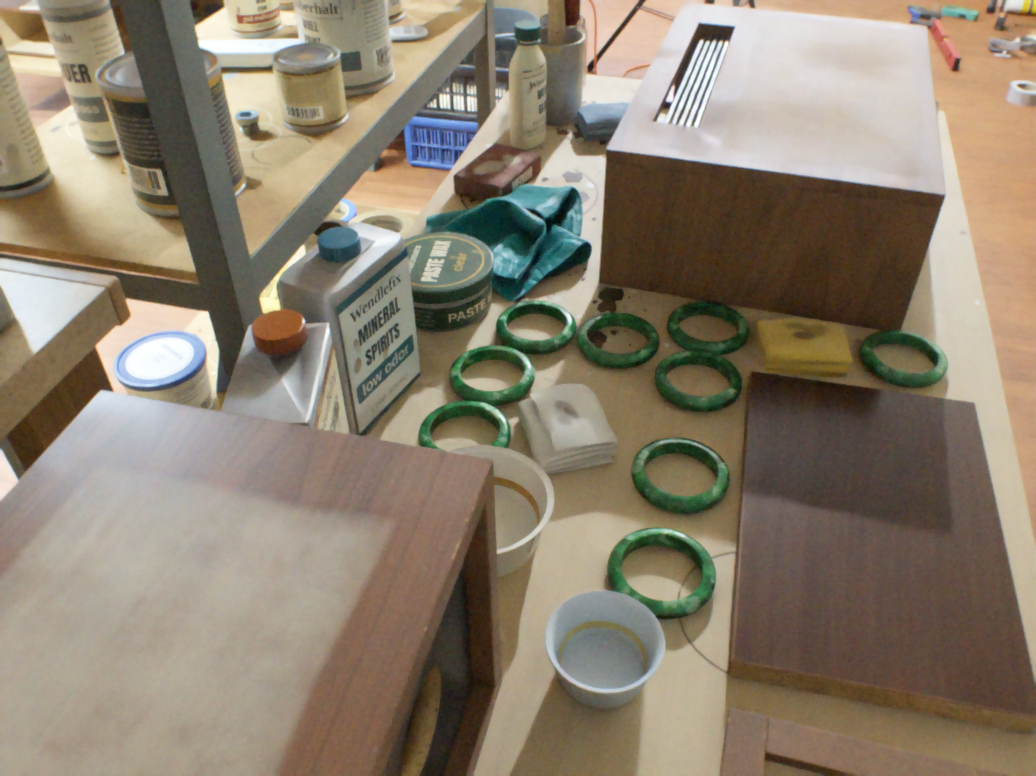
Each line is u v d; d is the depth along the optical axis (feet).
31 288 2.341
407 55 3.755
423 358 2.735
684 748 1.786
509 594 2.073
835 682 1.833
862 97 3.001
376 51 3.385
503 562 2.048
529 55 3.567
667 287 2.963
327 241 2.225
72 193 2.868
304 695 1.141
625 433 2.479
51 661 1.179
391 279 2.344
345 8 3.226
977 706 1.784
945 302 2.943
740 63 3.233
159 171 2.647
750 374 2.580
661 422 2.512
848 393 2.509
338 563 1.302
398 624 1.222
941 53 11.584
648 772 1.749
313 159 3.032
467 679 1.767
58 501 1.396
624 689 1.756
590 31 12.222
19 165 2.800
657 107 2.942
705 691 1.881
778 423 2.417
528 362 2.648
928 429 2.395
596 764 1.762
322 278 2.192
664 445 2.386
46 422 2.300
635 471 2.312
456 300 2.753
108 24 2.870
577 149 3.804
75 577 1.284
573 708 1.854
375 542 1.331
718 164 2.637
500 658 1.834
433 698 1.563
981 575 2.028
